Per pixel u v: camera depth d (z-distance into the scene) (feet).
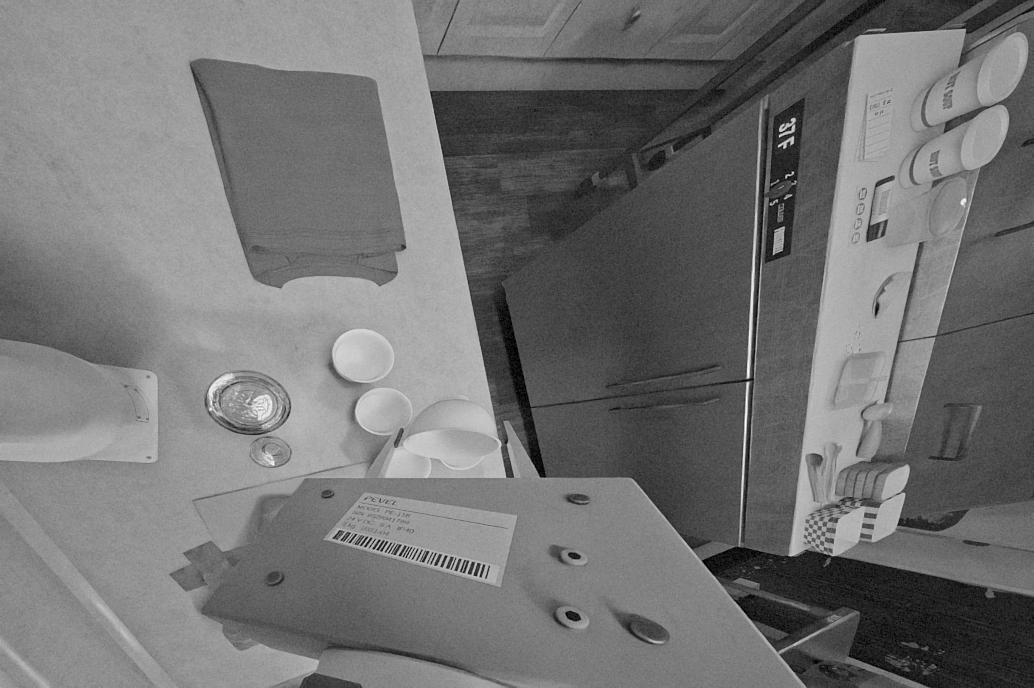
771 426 2.407
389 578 0.278
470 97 3.550
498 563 0.268
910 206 1.902
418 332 1.209
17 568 0.951
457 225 3.887
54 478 1.025
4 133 0.794
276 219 0.969
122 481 1.080
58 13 0.765
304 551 0.332
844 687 0.207
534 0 2.786
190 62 0.830
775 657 0.175
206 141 0.899
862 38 1.500
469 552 0.285
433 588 0.260
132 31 0.804
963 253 1.944
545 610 0.225
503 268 4.188
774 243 1.981
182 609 1.263
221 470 1.156
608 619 0.211
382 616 0.247
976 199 1.840
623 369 3.106
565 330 3.428
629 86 3.938
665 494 3.352
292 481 1.227
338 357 1.101
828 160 1.703
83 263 0.901
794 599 5.183
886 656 4.044
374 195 1.012
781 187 1.832
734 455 2.671
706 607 0.205
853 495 2.527
